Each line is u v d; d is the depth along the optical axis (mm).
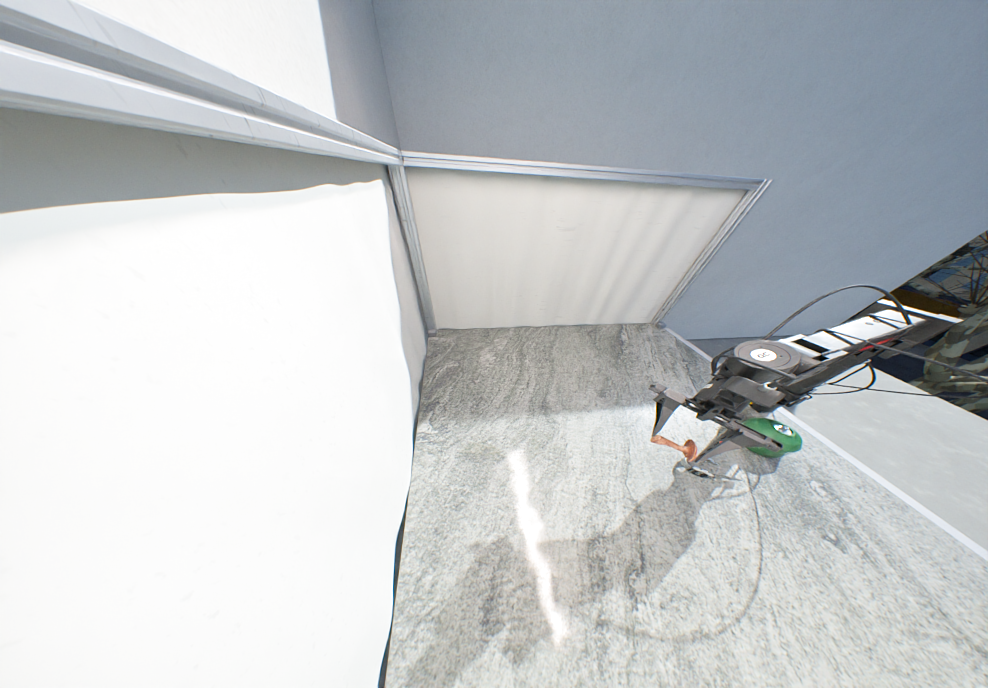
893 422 1656
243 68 256
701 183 656
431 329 932
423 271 744
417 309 800
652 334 1038
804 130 1176
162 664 102
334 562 233
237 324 145
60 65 64
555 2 805
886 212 1588
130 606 96
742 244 1636
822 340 370
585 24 848
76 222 87
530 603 361
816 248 1743
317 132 202
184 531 117
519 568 392
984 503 1234
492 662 315
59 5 64
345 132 242
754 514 477
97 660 86
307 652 181
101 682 86
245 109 131
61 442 83
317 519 213
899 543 450
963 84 1116
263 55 286
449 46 847
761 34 919
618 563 404
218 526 132
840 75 1038
